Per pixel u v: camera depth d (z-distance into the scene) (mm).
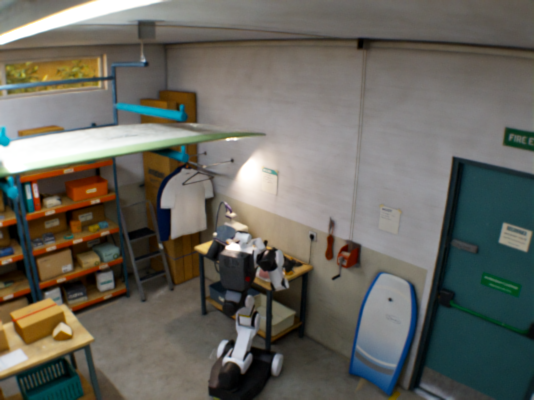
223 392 3329
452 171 2889
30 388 3107
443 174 2914
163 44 4979
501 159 2585
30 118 4108
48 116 4241
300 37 3411
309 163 3803
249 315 3501
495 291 2888
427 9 1190
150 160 5025
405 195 3177
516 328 2719
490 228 2832
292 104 3790
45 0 825
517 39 1818
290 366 3875
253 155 4311
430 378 3444
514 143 2494
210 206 5044
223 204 4851
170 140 1784
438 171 2937
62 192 4554
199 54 4581
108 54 4530
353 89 3298
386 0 1089
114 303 4795
